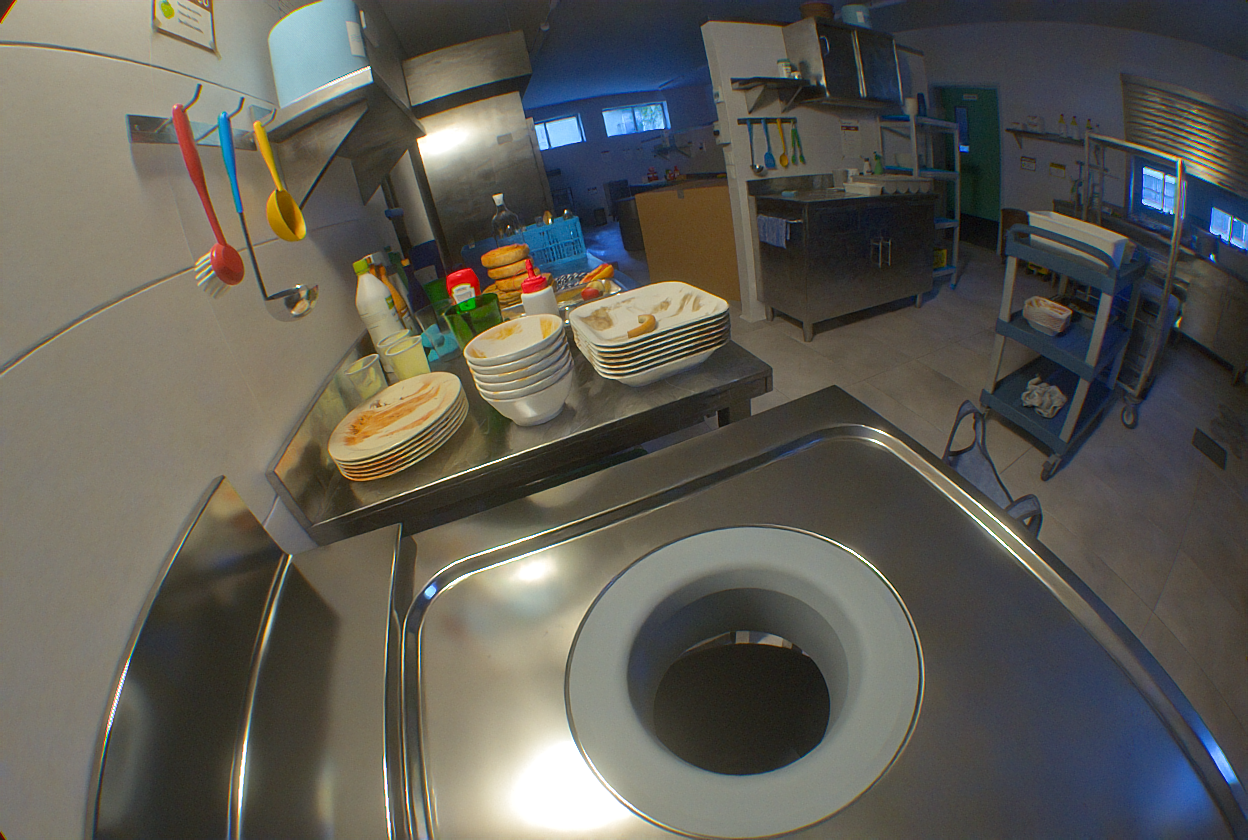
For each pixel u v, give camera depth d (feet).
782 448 1.463
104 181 0.470
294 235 1.664
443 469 1.727
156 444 0.789
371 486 1.724
